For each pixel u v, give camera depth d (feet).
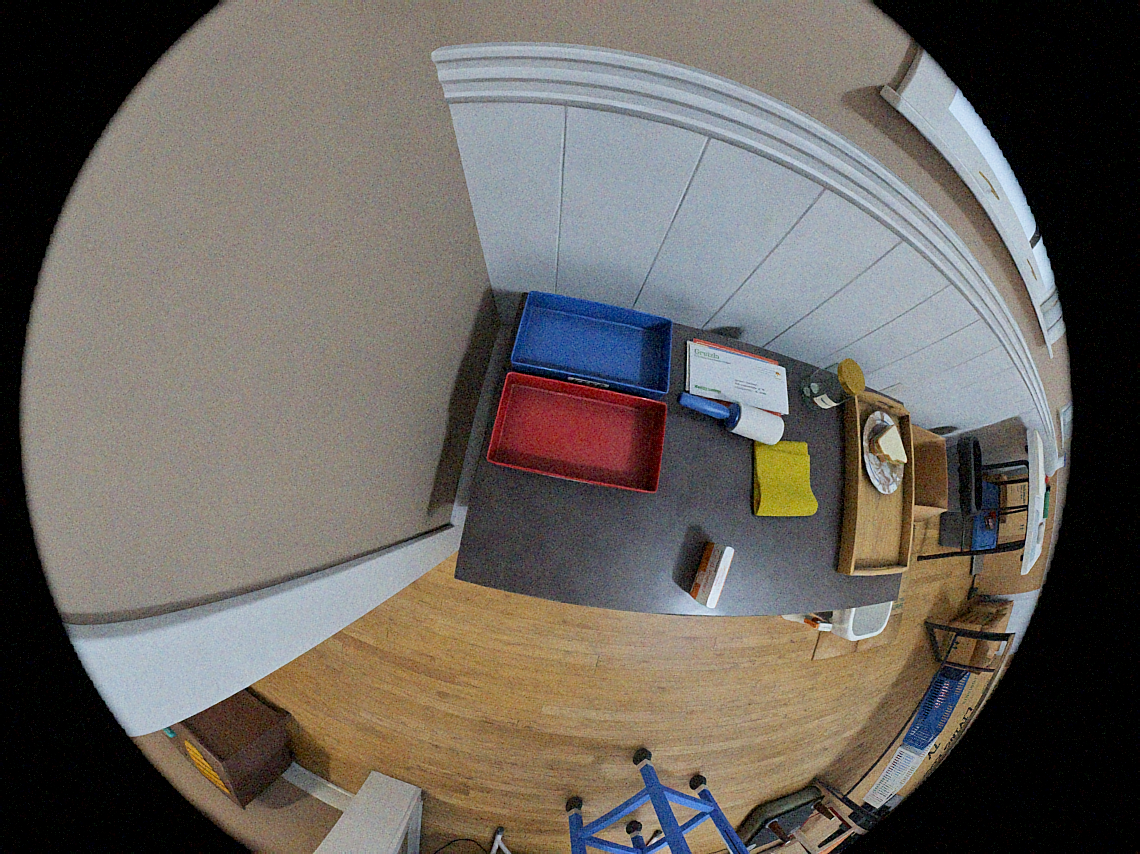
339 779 1.978
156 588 0.290
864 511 1.542
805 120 0.653
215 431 0.488
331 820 1.289
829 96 0.536
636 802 1.610
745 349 1.853
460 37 0.692
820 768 1.850
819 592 1.446
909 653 2.255
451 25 0.633
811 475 1.643
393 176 0.888
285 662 0.628
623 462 1.659
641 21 0.560
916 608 2.480
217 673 0.363
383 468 1.360
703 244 1.577
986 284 0.610
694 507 1.606
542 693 2.535
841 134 0.658
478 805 2.038
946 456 2.245
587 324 1.861
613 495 1.625
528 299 1.722
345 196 0.711
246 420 0.580
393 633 2.664
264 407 0.636
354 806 1.414
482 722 2.421
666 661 2.615
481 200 1.603
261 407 0.626
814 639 2.568
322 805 1.478
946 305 1.020
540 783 2.181
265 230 0.496
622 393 1.577
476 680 2.562
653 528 1.580
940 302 1.040
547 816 1.999
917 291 1.105
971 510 1.633
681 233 1.550
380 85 0.602
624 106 0.907
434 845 1.687
